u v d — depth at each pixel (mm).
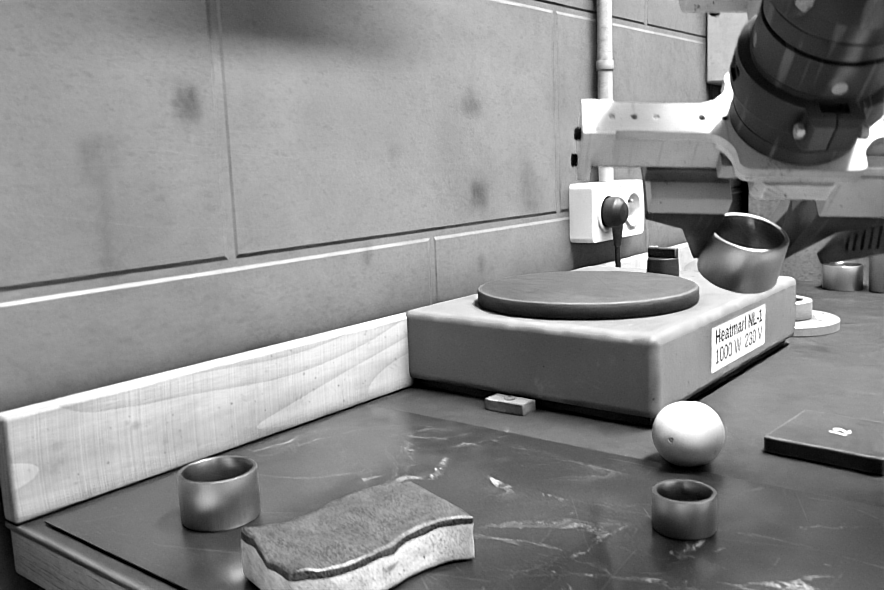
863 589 411
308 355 712
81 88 572
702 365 726
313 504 540
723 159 382
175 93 629
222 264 671
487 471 586
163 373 618
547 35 1018
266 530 441
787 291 899
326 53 743
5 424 520
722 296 818
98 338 593
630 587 422
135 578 456
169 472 615
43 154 555
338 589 401
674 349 678
